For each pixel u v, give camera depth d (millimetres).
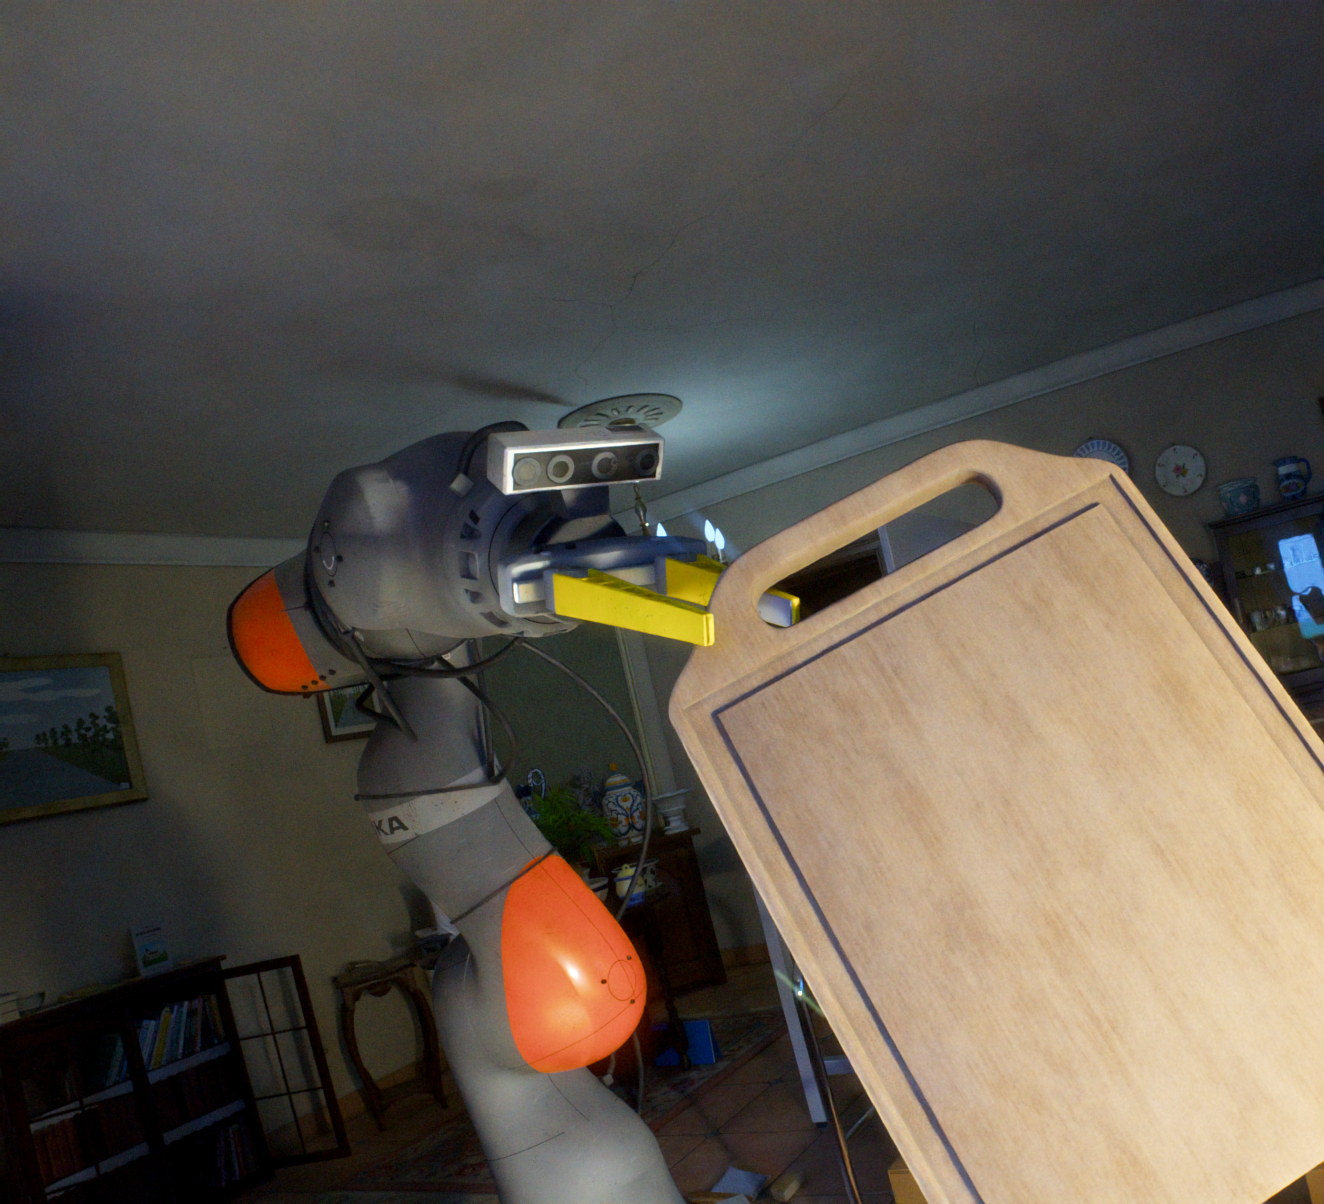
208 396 3114
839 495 5757
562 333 3425
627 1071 3951
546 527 554
